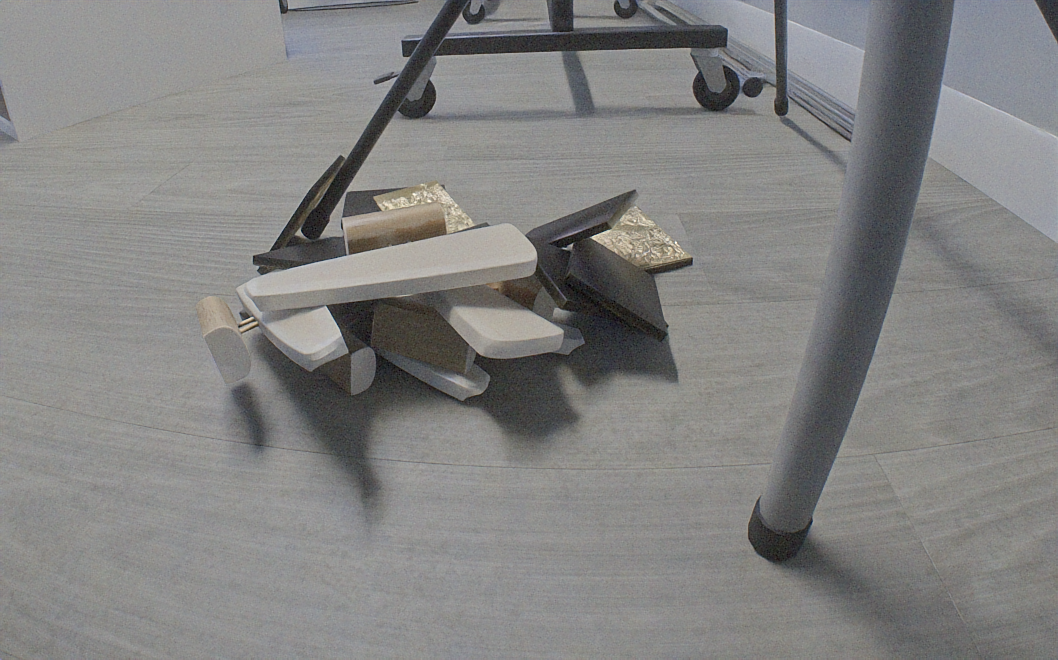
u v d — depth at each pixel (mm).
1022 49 473
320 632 211
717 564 228
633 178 649
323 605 223
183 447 314
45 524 253
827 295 185
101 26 1048
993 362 312
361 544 254
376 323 369
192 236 578
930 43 142
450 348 354
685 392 338
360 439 322
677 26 833
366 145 501
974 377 304
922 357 331
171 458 305
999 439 256
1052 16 226
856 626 186
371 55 1431
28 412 333
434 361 357
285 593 228
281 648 203
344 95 1081
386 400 353
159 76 1171
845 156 655
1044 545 193
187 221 612
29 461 293
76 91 1023
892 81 151
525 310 353
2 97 978
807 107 812
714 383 342
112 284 491
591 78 1082
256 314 344
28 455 298
